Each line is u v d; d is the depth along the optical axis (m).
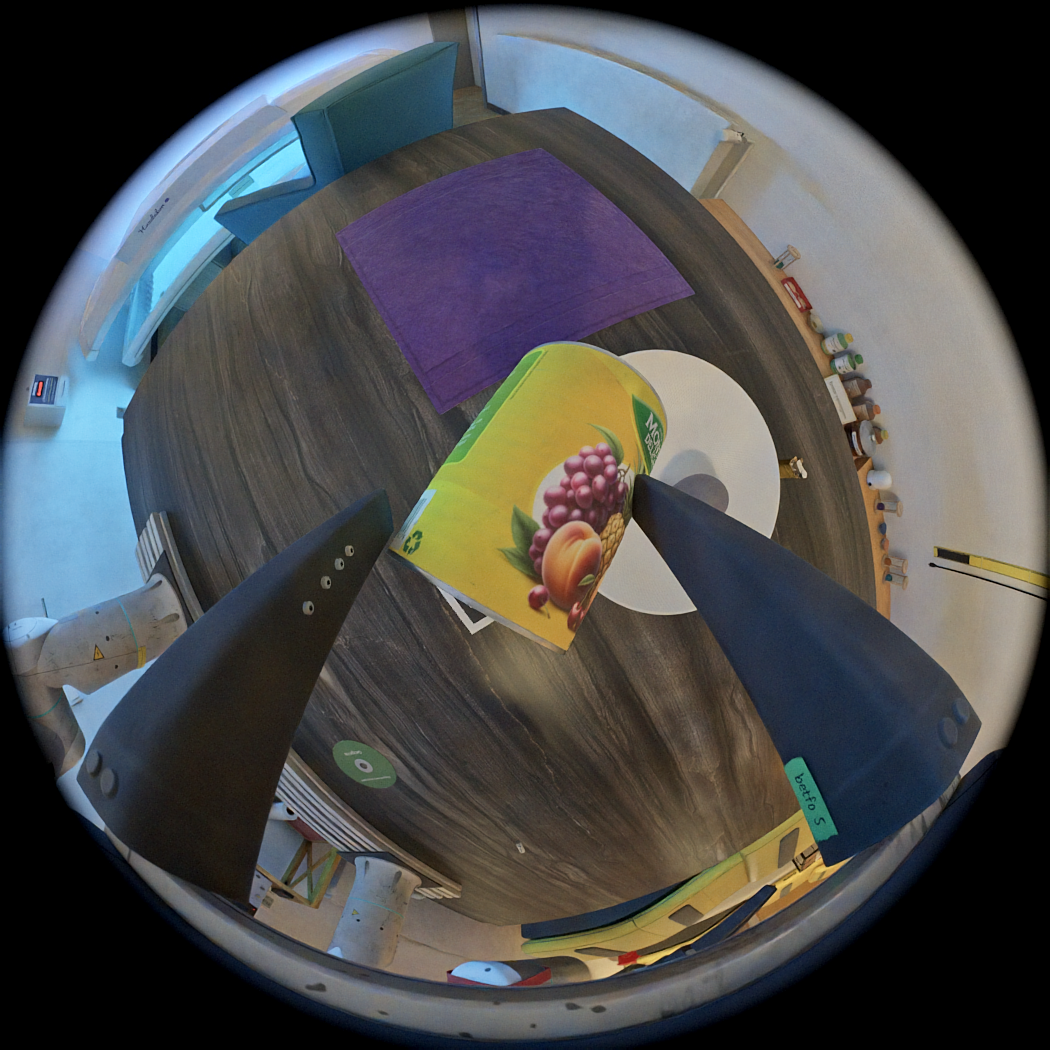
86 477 0.495
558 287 0.346
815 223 0.354
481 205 0.325
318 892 0.504
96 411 0.545
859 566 0.390
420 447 0.374
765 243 0.590
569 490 0.098
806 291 0.586
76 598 0.359
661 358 0.302
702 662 0.406
